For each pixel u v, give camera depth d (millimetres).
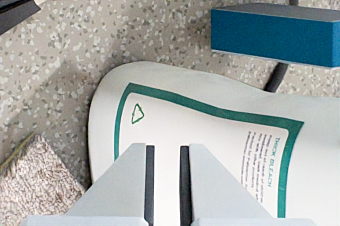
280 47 556
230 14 583
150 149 222
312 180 419
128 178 204
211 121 475
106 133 532
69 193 536
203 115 480
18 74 517
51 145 537
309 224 176
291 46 550
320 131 423
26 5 506
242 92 486
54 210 532
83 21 538
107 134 531
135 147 221
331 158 414
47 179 526
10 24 501
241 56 618
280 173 433
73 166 548
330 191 412
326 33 529
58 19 528
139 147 221
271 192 438
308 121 432
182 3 581
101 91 540
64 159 543
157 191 503
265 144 442
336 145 414
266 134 444
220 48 594
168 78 514
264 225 175
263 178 441
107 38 550
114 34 553
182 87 500
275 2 630
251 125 454
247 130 454
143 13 564
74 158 548
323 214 416
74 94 541
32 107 525
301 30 542
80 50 540
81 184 553
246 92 486
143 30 566
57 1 526
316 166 418
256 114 456
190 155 217
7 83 513
